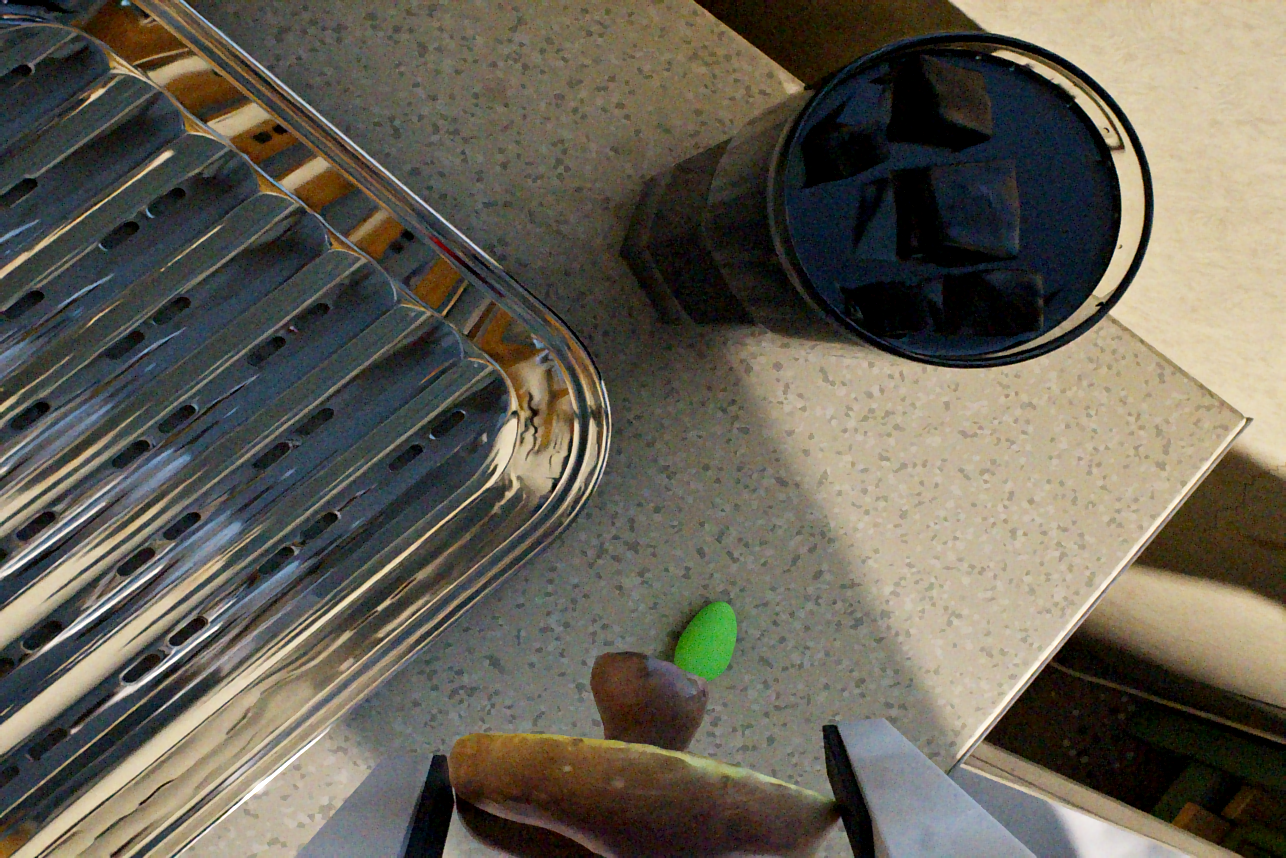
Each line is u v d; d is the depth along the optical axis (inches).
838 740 8.48
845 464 17.89
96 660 15.39
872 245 12.61
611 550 17.08
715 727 17.60
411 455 16.33
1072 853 24.29
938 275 12.81
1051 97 13.02
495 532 15.91
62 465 15.16
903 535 18.18
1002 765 42.55
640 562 17.20
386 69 15.99
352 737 16.33
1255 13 15.46
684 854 7.71
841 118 12.45
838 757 8.26
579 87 16.63
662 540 17.26
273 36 15.62
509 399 16.46
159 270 15.36
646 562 17.22
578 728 17.10
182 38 14.46
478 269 15.44
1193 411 19.32
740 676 17.66
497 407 16.42
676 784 7.43
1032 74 12.94
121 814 15.21
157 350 15.33
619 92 16.77
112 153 15.08
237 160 15.42
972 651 18.57
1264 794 53.66
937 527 18.32
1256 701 49.43
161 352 15.36
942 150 12.75
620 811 7.47
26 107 14.84
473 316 15.90
